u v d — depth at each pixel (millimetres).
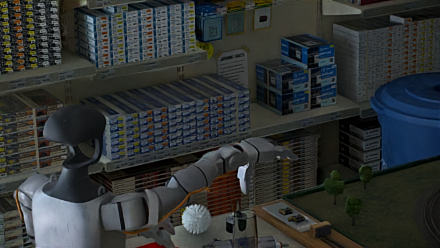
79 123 2497
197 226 3002
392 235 2994
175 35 4425
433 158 3484
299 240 2958
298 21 4954
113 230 2568
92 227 2521
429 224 3052
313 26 5004
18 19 4077
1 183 4118
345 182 3327
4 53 4086
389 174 3396
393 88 4510
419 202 3196
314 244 2914
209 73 4792
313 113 4796
